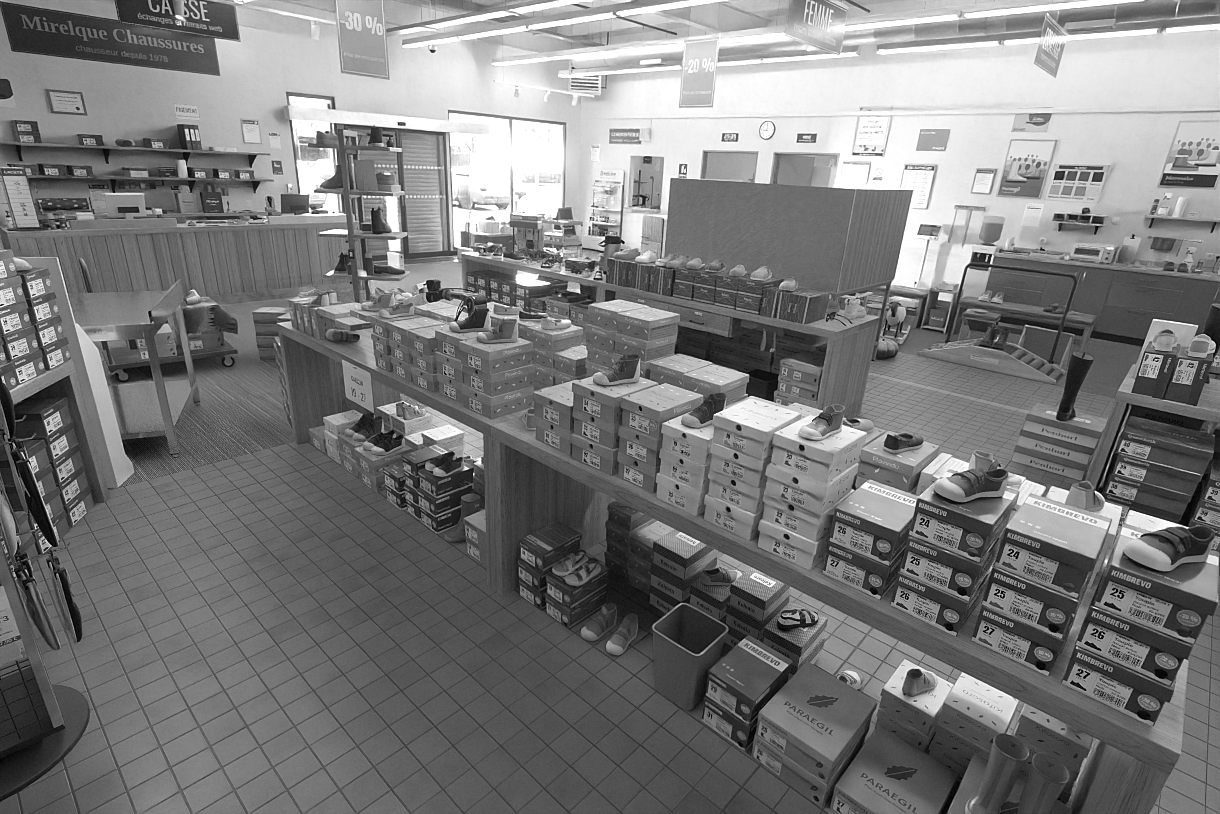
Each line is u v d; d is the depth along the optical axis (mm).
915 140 9434
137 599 2647
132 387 4404
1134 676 1247
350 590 2766
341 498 3496
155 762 1955
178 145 8720
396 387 2983
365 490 3591
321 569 2895
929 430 4858
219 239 7401
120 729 2059
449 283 9610
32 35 7411
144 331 3558
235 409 4611
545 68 12734
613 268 5572
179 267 7190
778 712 1997
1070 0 5930
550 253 6672
